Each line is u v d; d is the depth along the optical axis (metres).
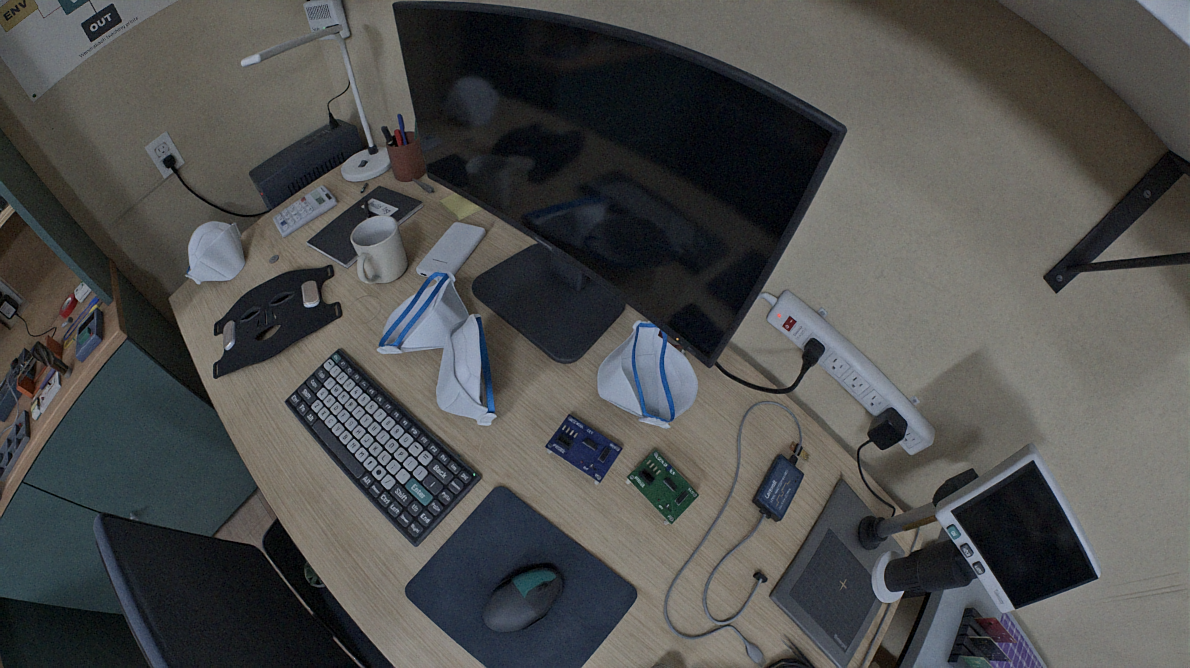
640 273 0.439
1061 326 0.160
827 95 0.253
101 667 0.729
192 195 0.801
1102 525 0.149
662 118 0.272
